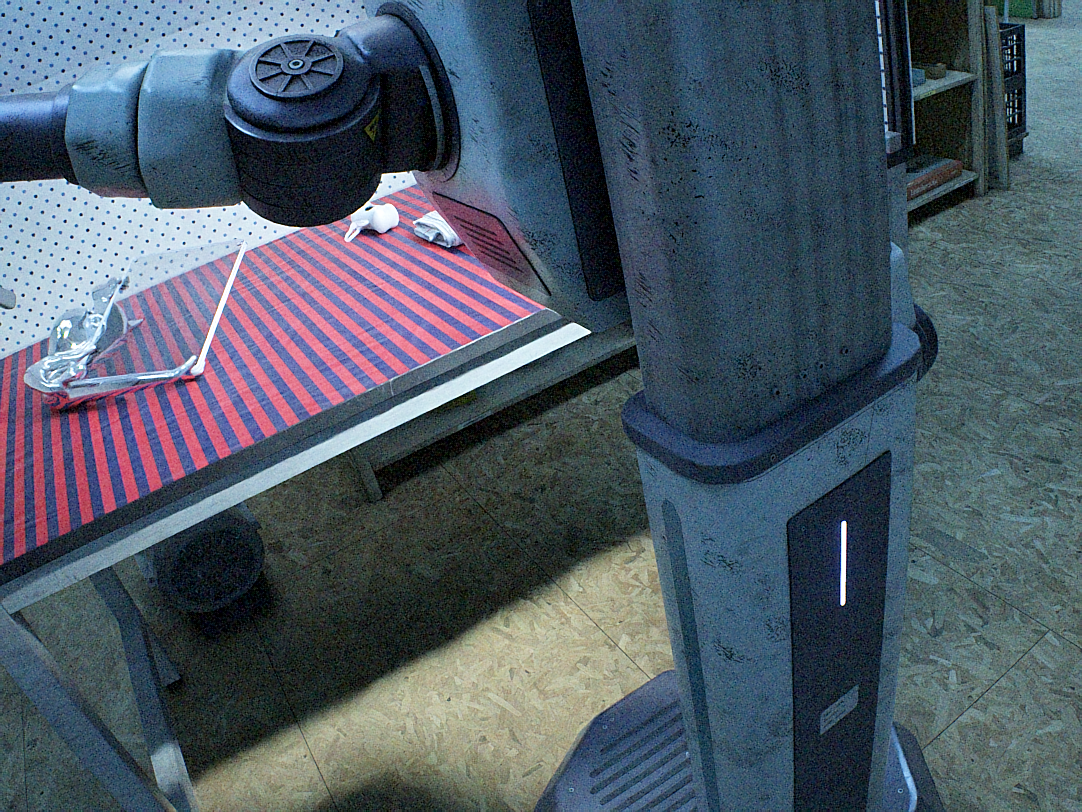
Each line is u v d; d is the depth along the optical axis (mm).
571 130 510
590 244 547
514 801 1327
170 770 1225
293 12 1408
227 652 1761
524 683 1547
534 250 537
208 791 1439
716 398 501
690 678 661
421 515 2057
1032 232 2675
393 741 1482
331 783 1420
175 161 485
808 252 488
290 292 1280
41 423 1074
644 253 483
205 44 1351
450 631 1702
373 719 1535
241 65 492
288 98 476
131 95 479
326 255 1392
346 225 1513
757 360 497
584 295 560
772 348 500
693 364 494
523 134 497
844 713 693
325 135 484
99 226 1365
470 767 1403
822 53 442
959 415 1941
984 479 1733
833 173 477
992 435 1849
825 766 717
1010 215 2821
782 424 521
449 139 548
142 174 488
